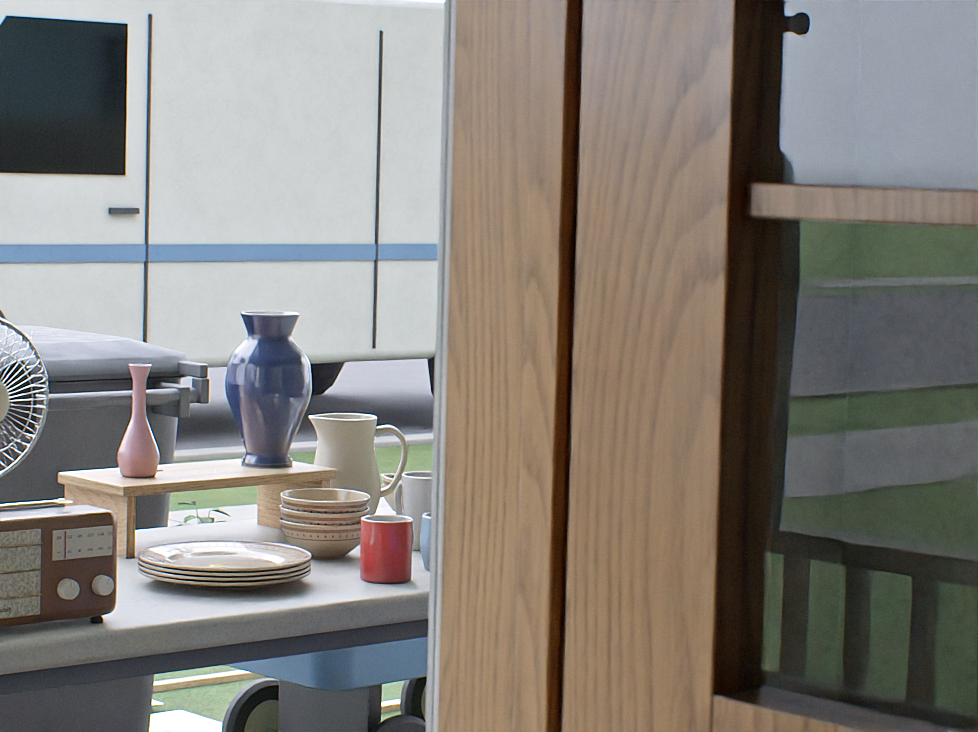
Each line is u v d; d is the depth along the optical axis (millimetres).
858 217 1189
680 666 1272
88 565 3357
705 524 1256
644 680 1292
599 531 1314
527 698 1420
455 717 1489
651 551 1285
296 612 3546
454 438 1482
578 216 1319
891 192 1174
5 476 4455
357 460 4298
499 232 1445
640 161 1283
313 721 5289
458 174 1473
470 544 1473
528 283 1410
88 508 3394
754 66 1244
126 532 3930
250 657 3544
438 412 1511
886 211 1176
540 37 1396
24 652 3253
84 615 3364
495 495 1454
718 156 1242
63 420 4520
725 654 1261
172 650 3411
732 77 1234
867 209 1185
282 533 4243
